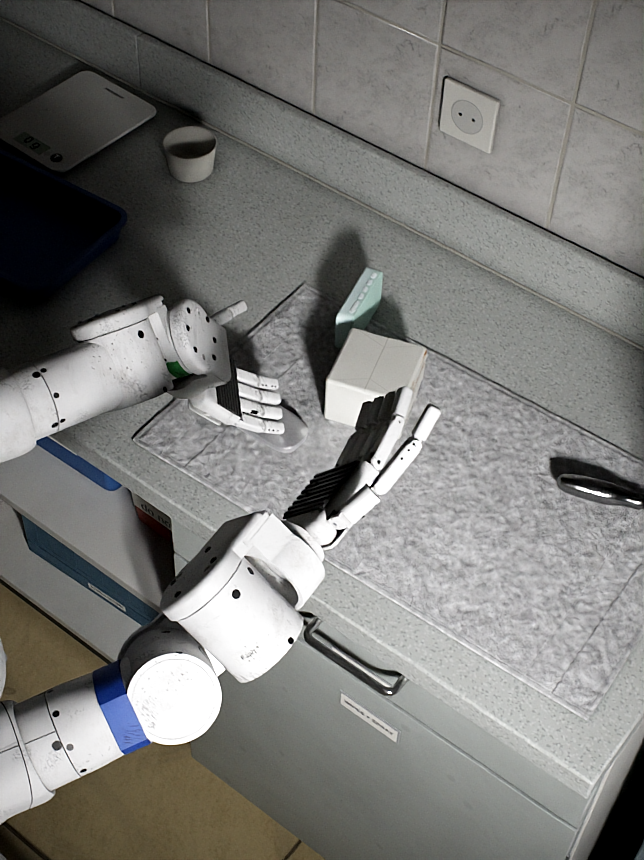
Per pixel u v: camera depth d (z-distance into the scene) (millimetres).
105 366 1314
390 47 1791
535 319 1830
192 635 1086
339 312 1731
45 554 2467
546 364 1774
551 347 1795
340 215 1965
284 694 1842
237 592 1064
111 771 2340
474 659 1473
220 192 1993
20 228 1924
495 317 1831
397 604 1518
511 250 1844
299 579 1098
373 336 1688
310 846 2145
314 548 1122
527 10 1613
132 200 1975
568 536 1582
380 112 1877
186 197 1983
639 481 1641
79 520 2179
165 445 1660
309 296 1843
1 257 1882
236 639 1066
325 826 2048
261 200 1983
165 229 1934
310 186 2007
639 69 1563
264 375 1743
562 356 1785
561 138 1700
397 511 1601
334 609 1512
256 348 1775
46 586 2451
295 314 1819
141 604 2338
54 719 1052
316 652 1699
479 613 1508
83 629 2392
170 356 1389
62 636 2518
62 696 1065
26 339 1780
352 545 1566
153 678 1055
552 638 1489
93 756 1057
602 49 1579
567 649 1480
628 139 1635
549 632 1494
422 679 1474
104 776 2333
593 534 1585
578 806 1507
